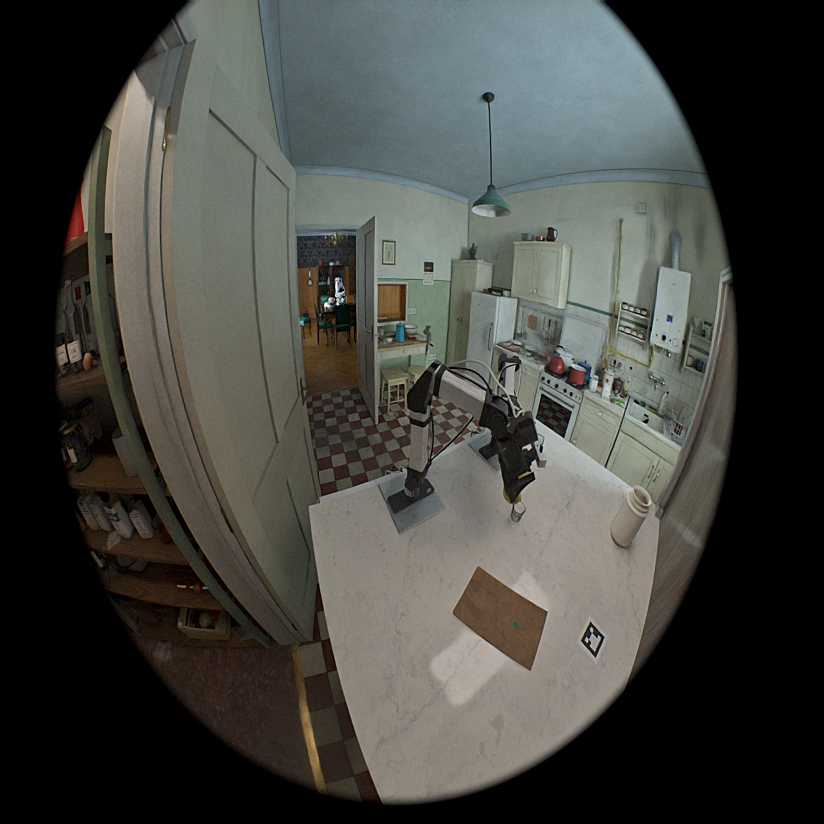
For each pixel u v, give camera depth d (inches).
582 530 20.91
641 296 49.47
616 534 16.94
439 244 144.04
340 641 13.92
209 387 16.43
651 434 37.44
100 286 6.75
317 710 18.45
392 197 121.86
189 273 12.98
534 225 98.19
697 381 26.25
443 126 65.74
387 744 6.19
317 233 311.94
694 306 26.42
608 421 54.49
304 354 199.05
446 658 12.66
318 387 143.28
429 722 7.74
